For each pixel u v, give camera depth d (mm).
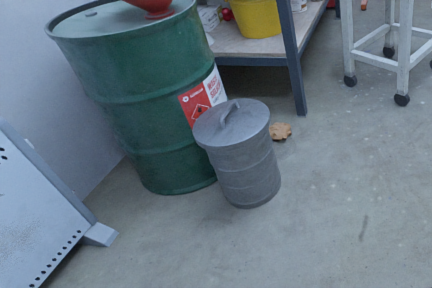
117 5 1011
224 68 1841
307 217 1013
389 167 1166
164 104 926
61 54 1030
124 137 974
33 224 806
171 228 1005
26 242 790
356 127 1357
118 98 877
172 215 1044
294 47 1240
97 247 965
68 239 889
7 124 754
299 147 1275
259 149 949
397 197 1057
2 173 746
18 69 911
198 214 1043
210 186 1136
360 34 2130
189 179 1091
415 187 1087
